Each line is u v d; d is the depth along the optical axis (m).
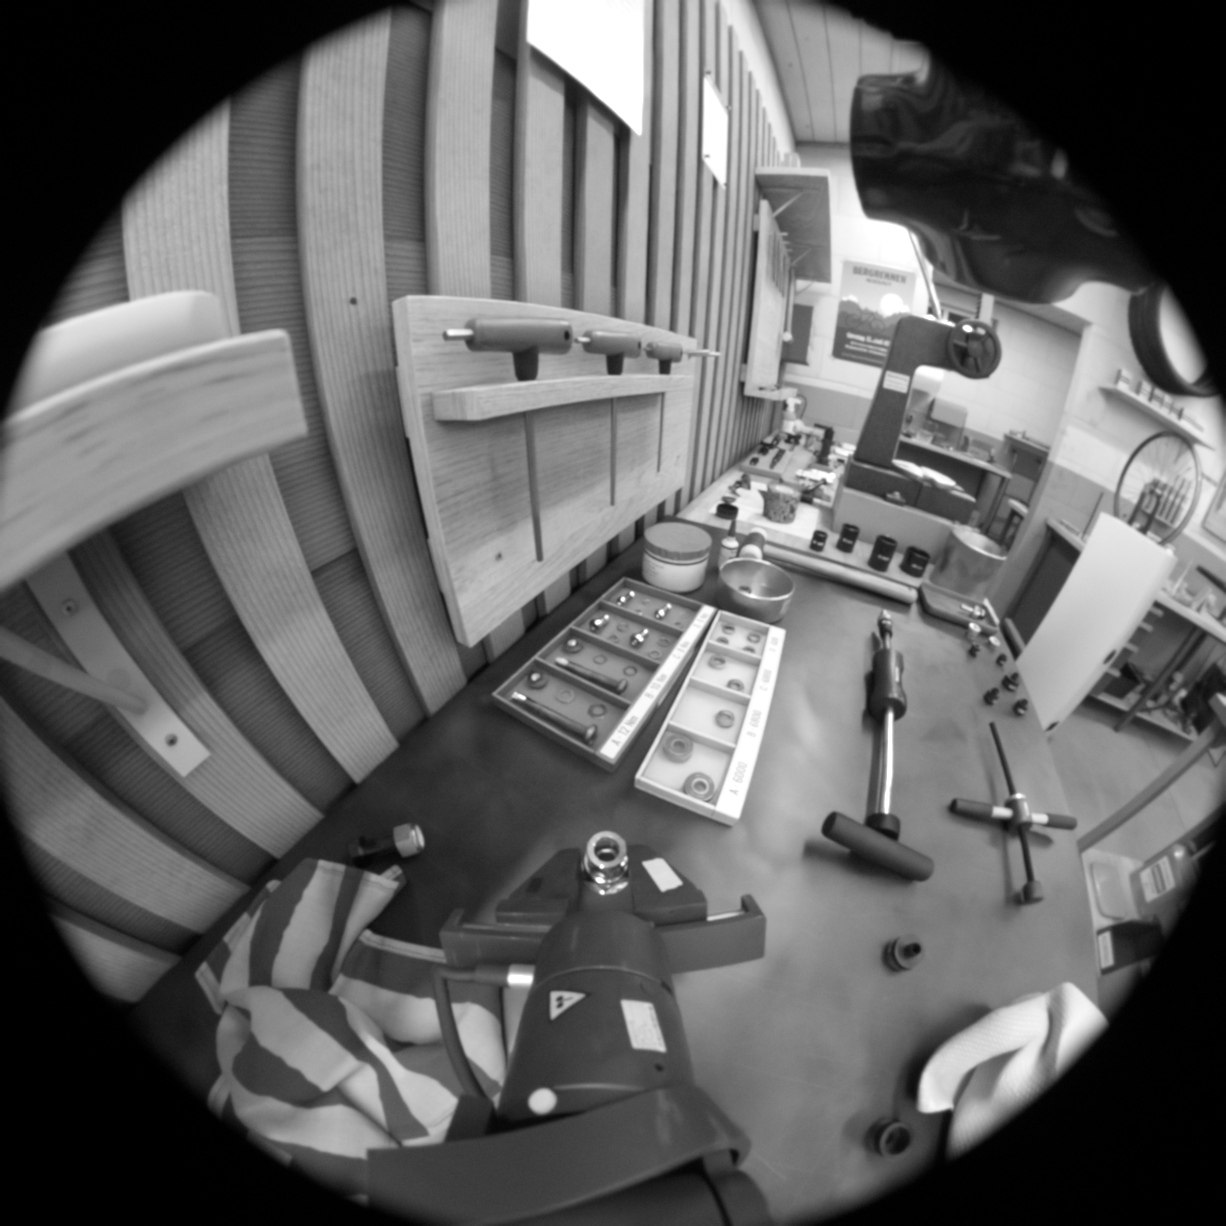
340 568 0.233
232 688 0.175
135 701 0.100
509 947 0.129
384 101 0.095
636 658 0.392
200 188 0.053
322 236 0.119
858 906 0.194
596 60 0.151
